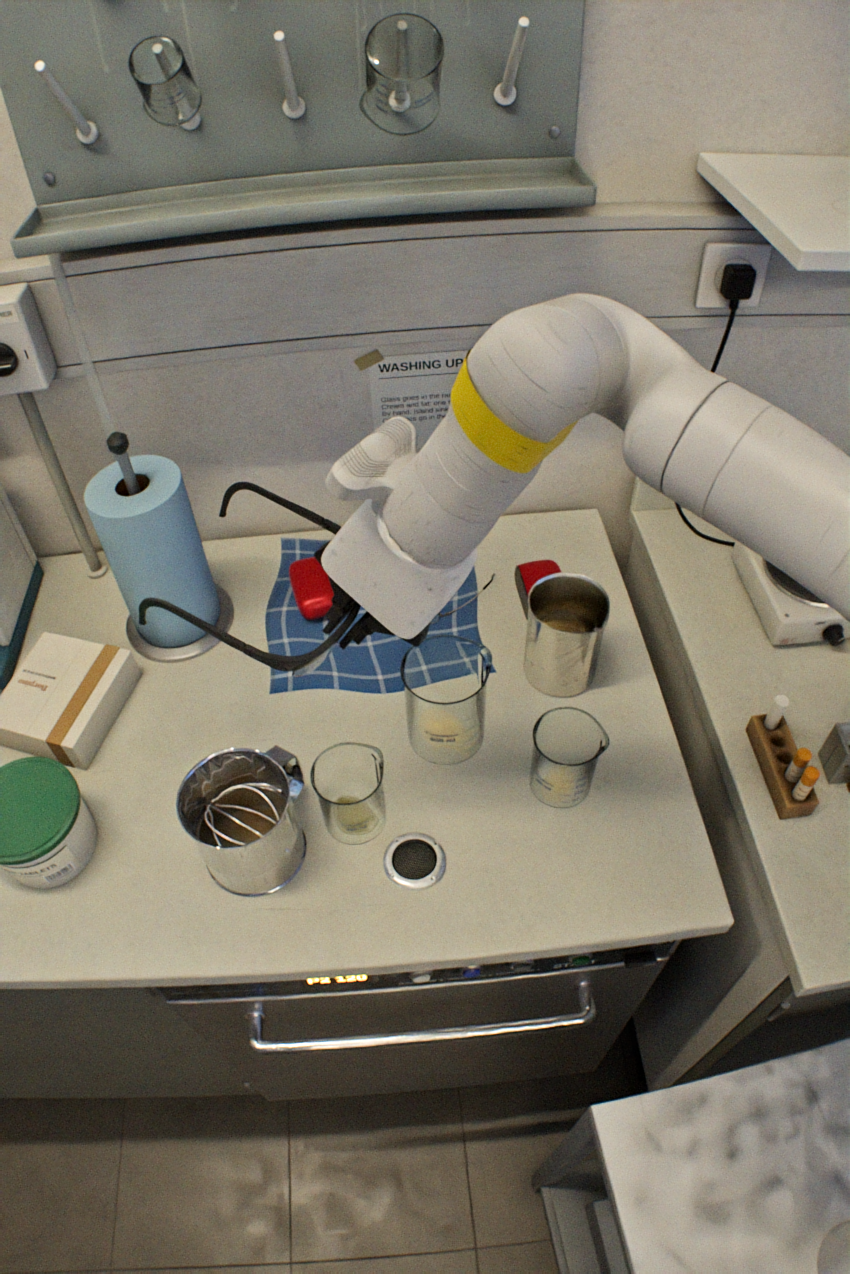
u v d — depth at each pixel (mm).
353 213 777
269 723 983
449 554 569
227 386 1046
